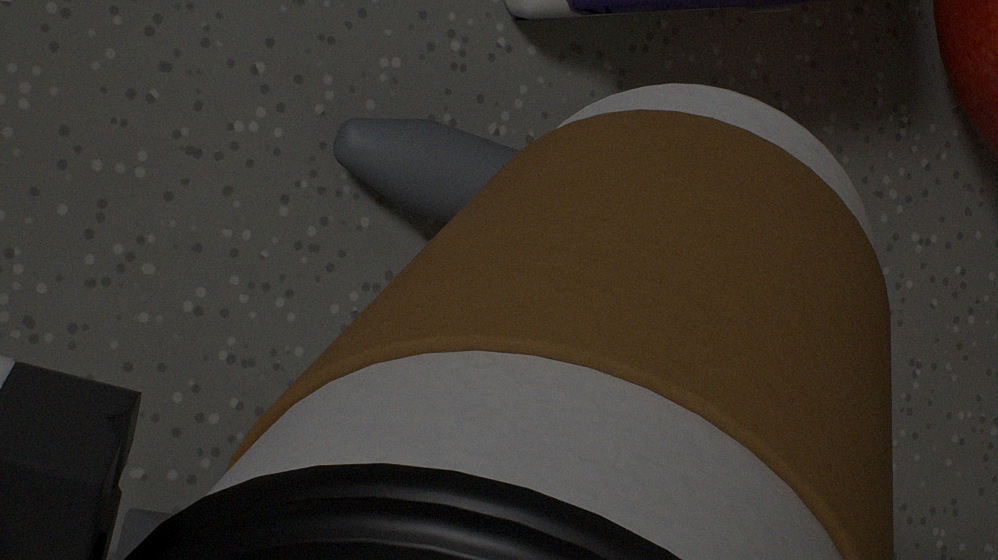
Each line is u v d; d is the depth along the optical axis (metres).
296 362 0.304
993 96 0.333
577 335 0.146
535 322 0.147
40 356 0.282
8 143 0.277
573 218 0.167
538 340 0.144
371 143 0.295
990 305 0.385
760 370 0.151
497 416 0.136
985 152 0.381
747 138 0.190
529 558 0.122
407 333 0.150
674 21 0.338
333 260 0.306
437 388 0.141
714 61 0.343
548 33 0.324
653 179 0.176
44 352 0.282
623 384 0.143
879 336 0.182
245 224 0.297
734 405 0.144
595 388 0.141
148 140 0.288
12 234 0.278
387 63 0.308
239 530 0.129
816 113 0.357
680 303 0.154
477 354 0.145
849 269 0.182
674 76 0.339
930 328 0.377
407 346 0.148
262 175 0.298
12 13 0.275
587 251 0.160
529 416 0.136
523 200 0.175
